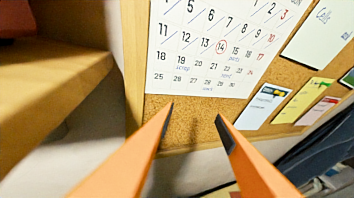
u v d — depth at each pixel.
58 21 0.090
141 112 0.140
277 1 0.123
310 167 0.571
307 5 0.138
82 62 0.066
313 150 0.527
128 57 0.101
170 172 0.308
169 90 0.139
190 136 0.222
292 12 0.137
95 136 0.159
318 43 0.180
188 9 0.100
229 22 0.118
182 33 0.108
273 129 0.346
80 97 0.058
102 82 0.122
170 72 0.126
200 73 0.140
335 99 0.345
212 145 0.262
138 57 0.103
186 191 0.449
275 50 0.160
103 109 0.140
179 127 0.194
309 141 0.532
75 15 0.090
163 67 0.120
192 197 0.528
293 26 0.148
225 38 0.126
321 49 0.190
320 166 0.548
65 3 0.086
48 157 0.154
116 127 0.162
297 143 0.585
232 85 0.171
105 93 0.130
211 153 0.330
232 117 0.233
